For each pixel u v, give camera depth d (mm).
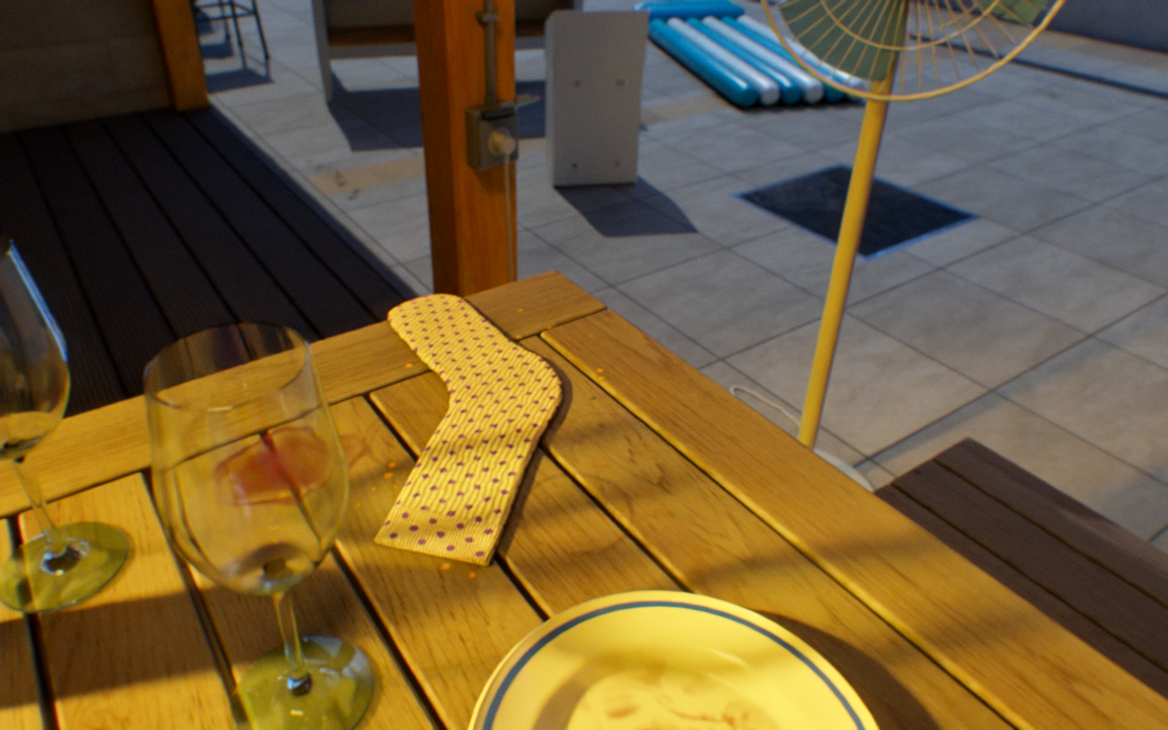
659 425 635
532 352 718
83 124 3552
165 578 506
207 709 434
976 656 465
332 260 2533
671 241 2669
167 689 443
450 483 571
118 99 3633
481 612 487
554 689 429
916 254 2612
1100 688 449
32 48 3381
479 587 503
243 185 3015
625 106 2907
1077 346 2176
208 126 3554
